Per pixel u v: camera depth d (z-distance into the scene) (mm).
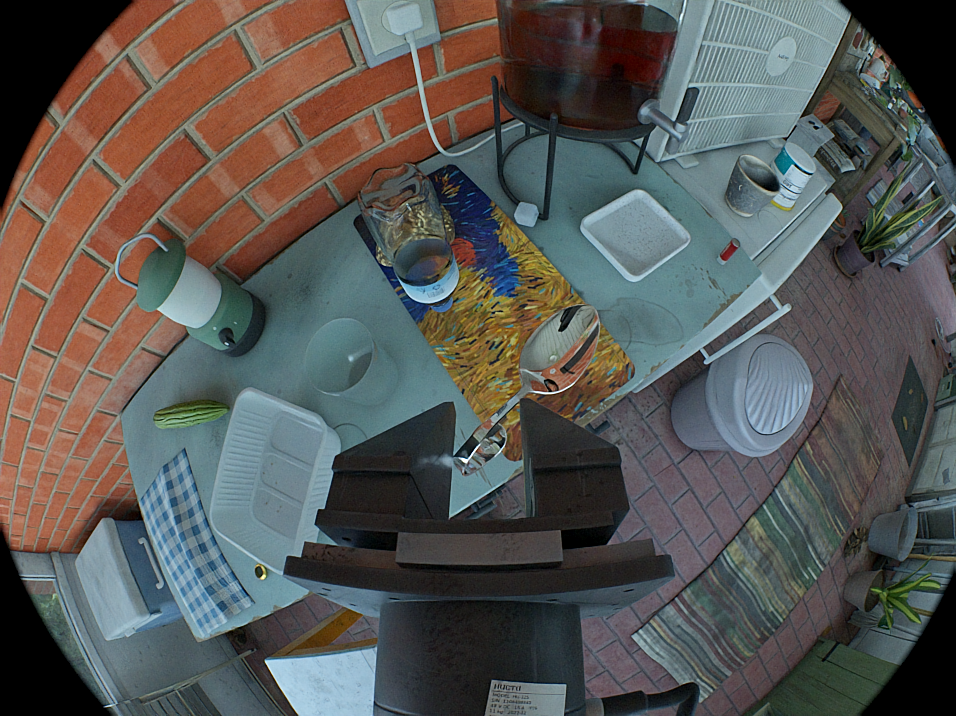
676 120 253
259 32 194
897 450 989
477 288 436
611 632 1010
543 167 487
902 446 981
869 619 646
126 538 546
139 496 399
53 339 235
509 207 470
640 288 423
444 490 147
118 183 209
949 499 477
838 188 1238
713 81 327
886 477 969
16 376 180
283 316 455
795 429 740
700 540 1069
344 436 403
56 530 399
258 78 245
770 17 193
